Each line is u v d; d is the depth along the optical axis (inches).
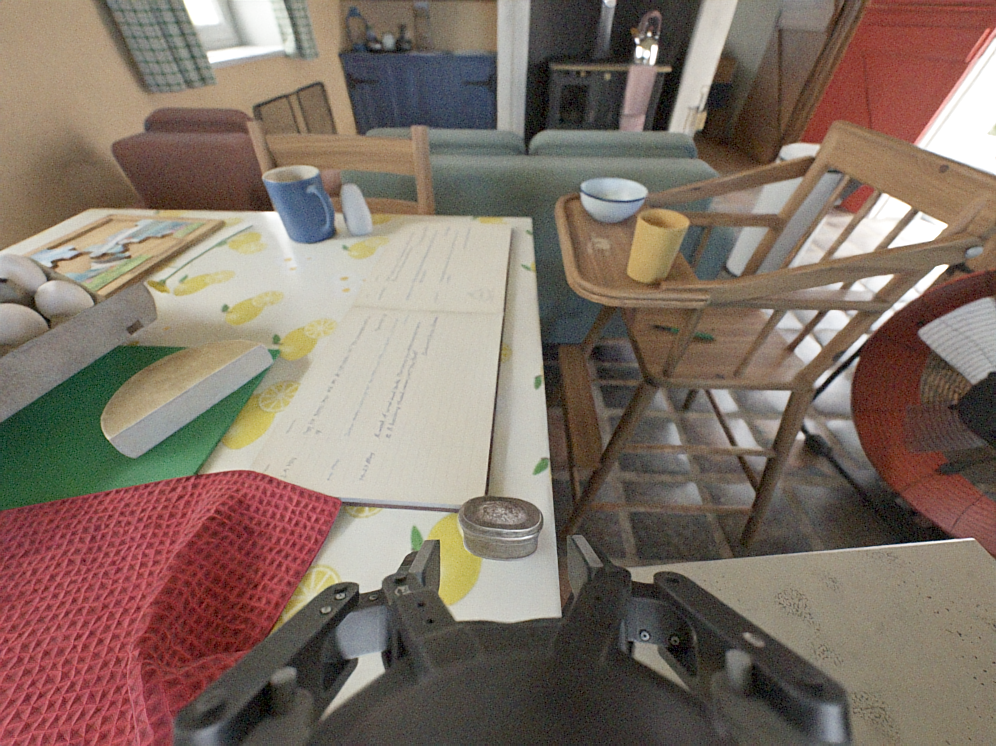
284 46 77.39
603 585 4.35
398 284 19.69
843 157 25.42
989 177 17.67
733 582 10.12
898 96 91.65
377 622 4.69
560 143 40.64
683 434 49.93
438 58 102.21
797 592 9.96
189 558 9.31
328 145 30.44
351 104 112.20
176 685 7.29
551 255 44.25
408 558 6.21
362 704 2.96
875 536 40.35
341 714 2.87
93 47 43.10
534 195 39.35
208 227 24.60
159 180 40.14
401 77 105.95
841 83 104.12
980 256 66.30
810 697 2.89
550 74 102.90
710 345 29.07
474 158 40.27
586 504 35.24
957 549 10.79
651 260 20.42
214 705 2.86
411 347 16.05
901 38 89.26
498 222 26.42
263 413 13.88
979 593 9.98
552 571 10.08
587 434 34.46
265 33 78.78
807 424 51.22
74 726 7.73
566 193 39.16
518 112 106.96
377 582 9.85
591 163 39.34
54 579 9.71
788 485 44.70
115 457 12.26
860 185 62.50
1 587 9.56
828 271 19.35
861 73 98.36
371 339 16.42
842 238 25.16
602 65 94.96
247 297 19.38
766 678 3.18
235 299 19.25
